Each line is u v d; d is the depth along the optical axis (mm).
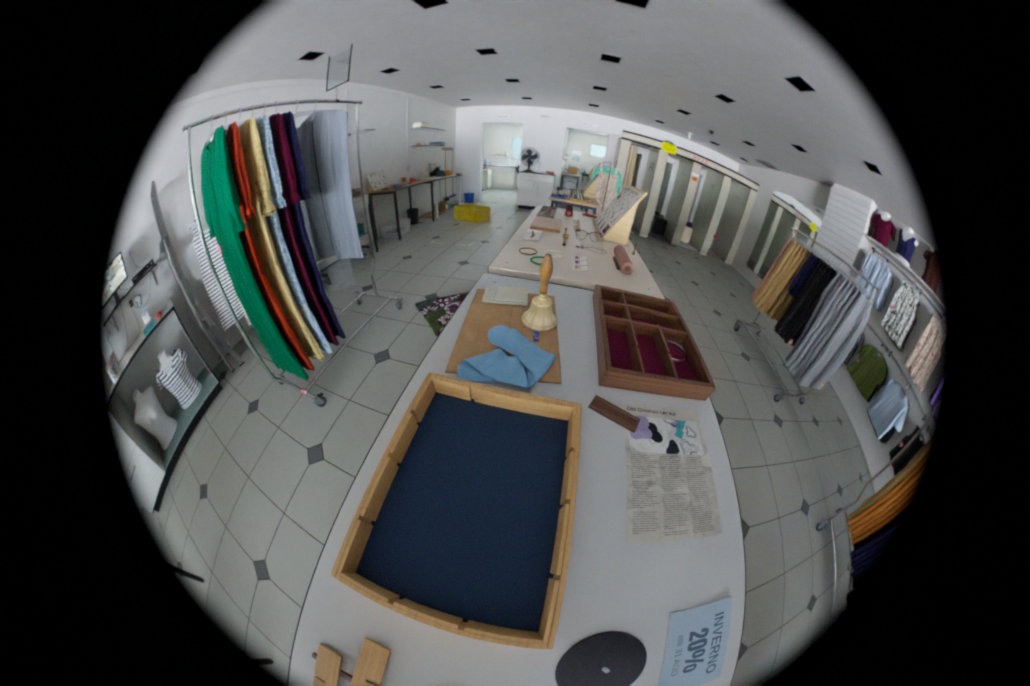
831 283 888
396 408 358
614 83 2040
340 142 840
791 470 920
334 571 132
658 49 933
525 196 5183
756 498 849
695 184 3679
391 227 3328
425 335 1753
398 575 172
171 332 562
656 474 302
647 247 4087
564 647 123
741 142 2272
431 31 943
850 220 994
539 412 365
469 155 5063
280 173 617
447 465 295
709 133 2678
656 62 1172
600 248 1027
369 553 183
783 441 1118
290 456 876
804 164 1407
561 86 2564
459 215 4578
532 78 2337
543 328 532
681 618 126
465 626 124
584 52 1362
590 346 515
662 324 598
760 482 922
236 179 400
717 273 3714
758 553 581
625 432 359
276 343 906
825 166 976
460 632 116
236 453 726
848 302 720
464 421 351
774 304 1603
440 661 95
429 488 267
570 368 462
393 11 515
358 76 1480
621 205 1113
